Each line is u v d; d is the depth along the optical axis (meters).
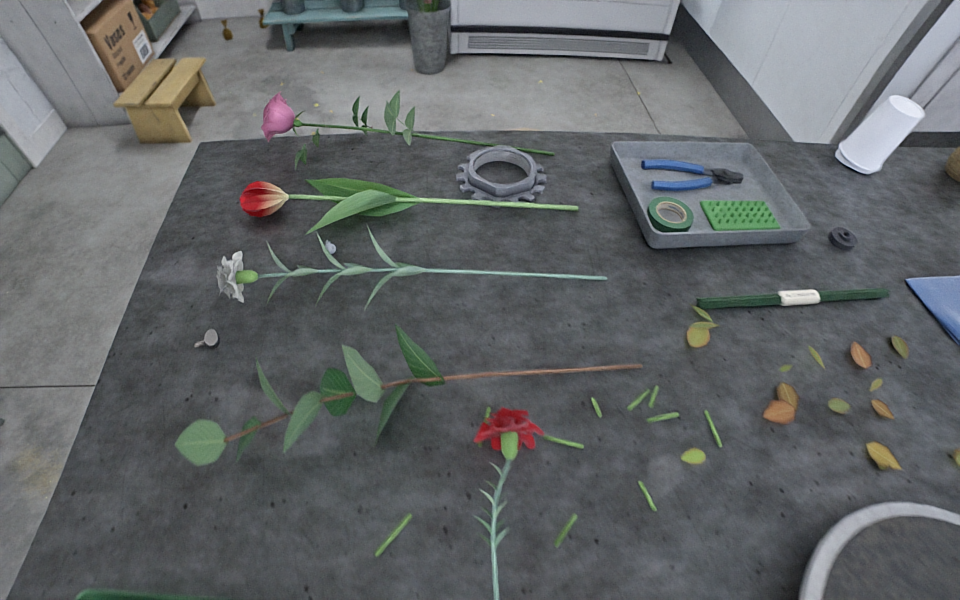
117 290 1.719
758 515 0.457
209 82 2.594
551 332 0.579
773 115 2.221
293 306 0.588
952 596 0.375
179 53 2.809
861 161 0.784
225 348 0.551
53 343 1.575
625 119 2.458
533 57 2.816
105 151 2.216
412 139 0.789
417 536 0.442
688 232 0.636
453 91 2.549
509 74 2.679
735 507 0.462
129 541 0.423
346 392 0.482
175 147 2.233
